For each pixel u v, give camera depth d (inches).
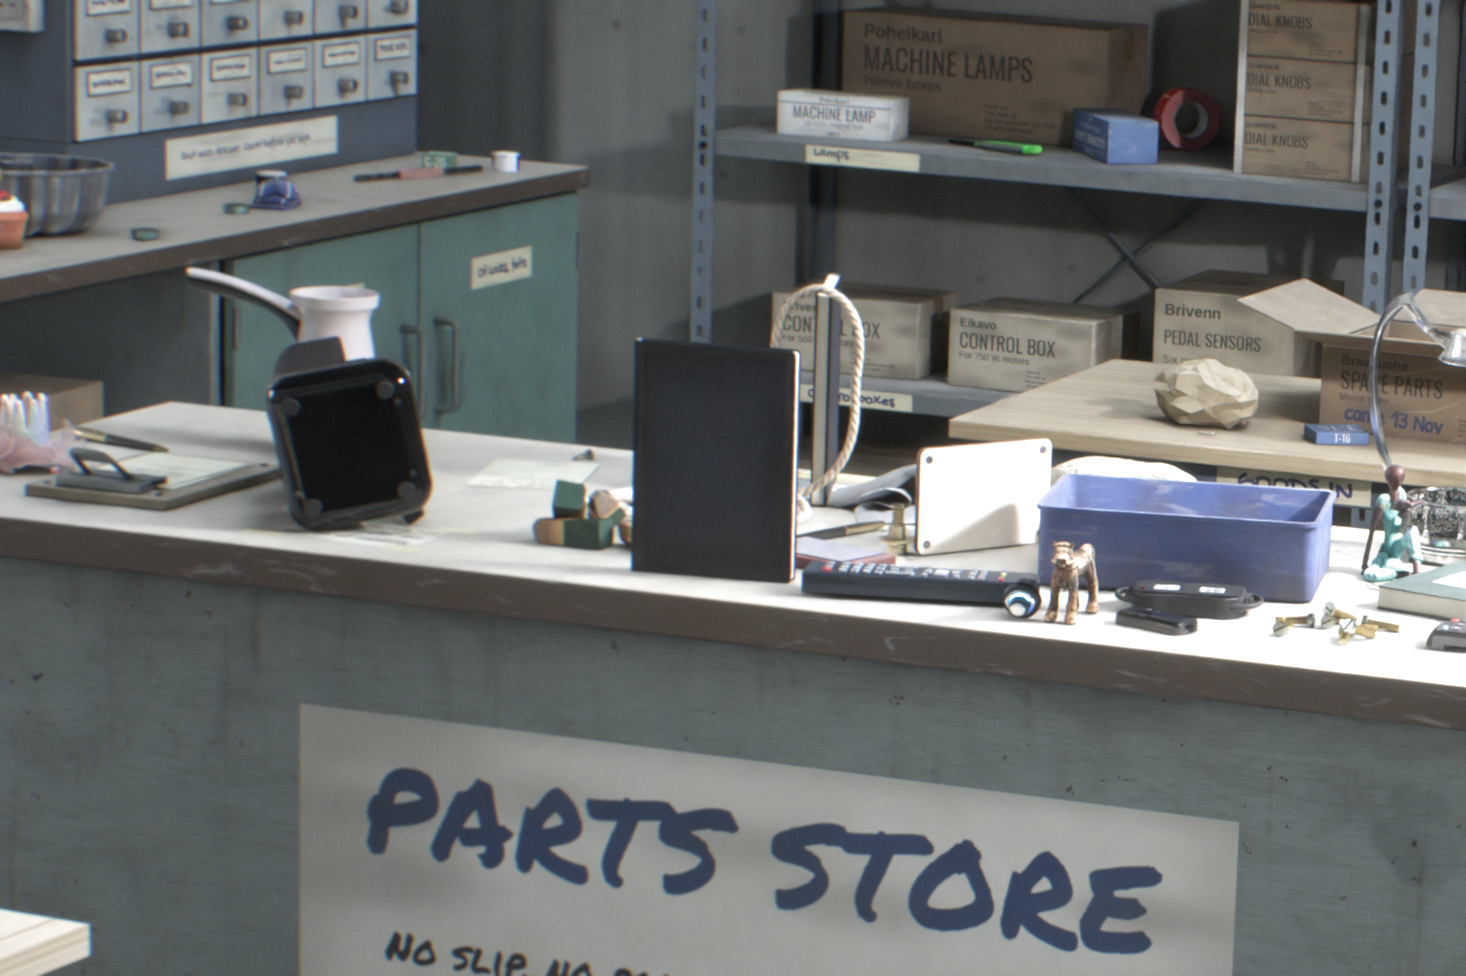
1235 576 154.07
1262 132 277.90
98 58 252.74
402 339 266.74
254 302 172.34
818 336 165.83
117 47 253.64
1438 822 145.29
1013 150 282.28
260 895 158.74
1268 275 290.87
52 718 159.84
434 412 271.60
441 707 155.16
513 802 155.04
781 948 153.11
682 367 151.88
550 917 155.49
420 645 154.94
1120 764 148.15
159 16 257.48
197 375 248.21
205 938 159.75
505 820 155.27
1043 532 154.37
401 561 153.32
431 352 270.39
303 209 258.26
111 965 161.12
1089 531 154.15
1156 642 146.81
